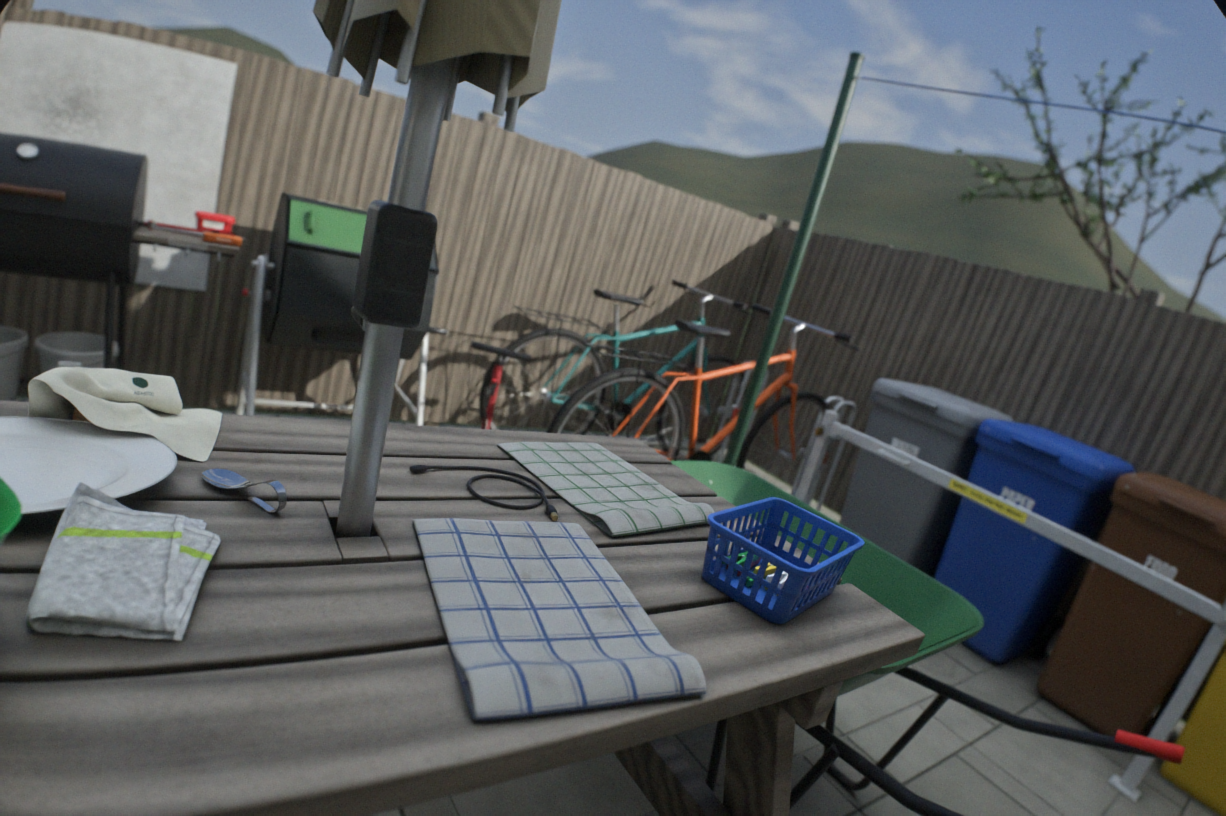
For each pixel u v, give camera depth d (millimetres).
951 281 3021
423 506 806
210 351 2547
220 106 2243
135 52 2021
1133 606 1888
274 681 462
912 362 3176
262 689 451
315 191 2547
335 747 421
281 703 444
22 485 576
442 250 2922
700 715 585
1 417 652
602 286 3450
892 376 3265
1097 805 1600
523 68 547
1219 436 2081
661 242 3550
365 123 2551
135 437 712
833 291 3595
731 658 657
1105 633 1957
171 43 2078
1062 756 1811
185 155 2241
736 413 3724
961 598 1379
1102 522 2263
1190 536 1744
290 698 451
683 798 883
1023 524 2045
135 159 1730
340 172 2571
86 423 705
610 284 3472
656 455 1278
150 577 495
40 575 452
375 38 606
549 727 498
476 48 503
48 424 678
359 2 481
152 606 468
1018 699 2096
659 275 3625
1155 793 1683
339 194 2601
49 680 397
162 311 2395
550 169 3054
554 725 501
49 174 1550
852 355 3470
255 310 2188
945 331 3038
